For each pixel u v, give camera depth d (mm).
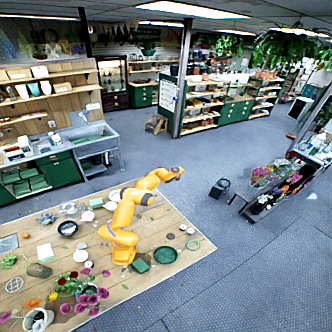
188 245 1408
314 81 7896
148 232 1487
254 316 1594
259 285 1837
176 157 3714
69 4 1641
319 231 2421
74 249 1314
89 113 2817
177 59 5346
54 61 2018
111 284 1130
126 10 1957
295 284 1841
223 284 1849
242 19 2110
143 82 5263
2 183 2268
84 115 2791
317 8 1190
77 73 2116
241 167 3564
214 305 1671
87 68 2294
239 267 2011
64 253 1279
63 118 2639
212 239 2323
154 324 1520
